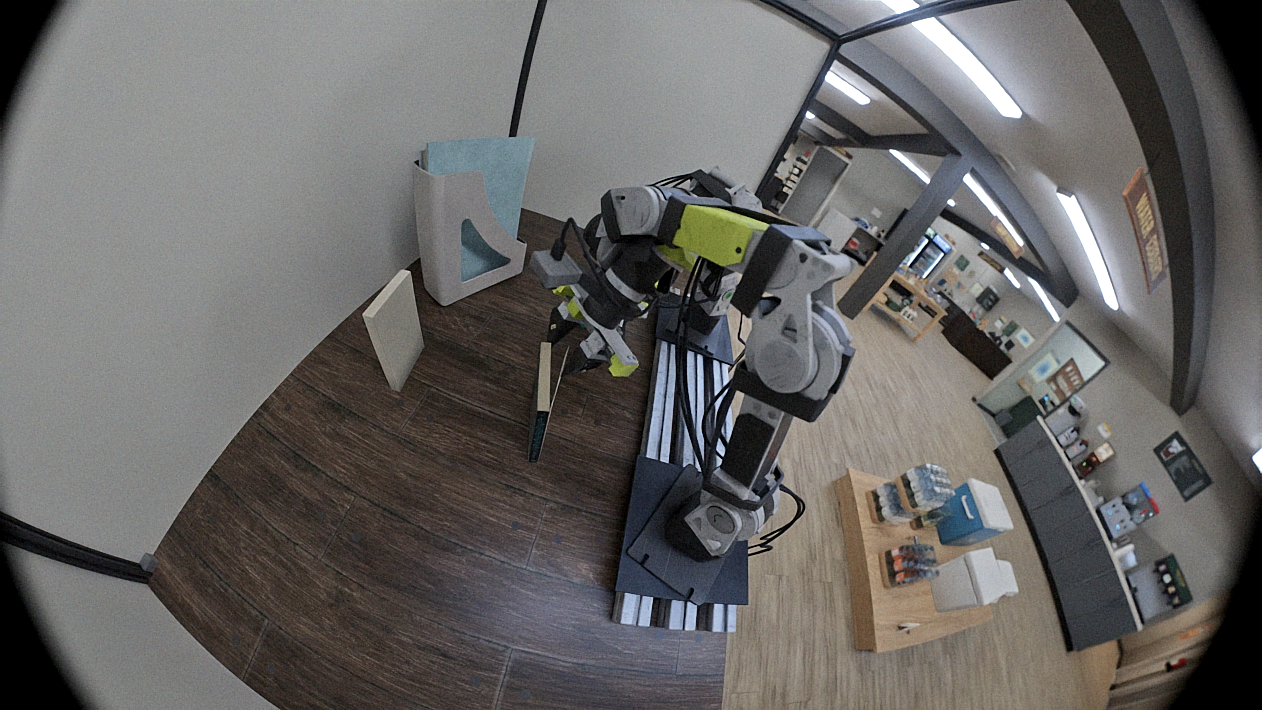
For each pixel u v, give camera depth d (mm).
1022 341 5244
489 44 518
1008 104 959
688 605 320
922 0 808
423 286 615
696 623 332
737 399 1774
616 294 354
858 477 1425
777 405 225
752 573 1043
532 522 380
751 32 567
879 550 1099
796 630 877
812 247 221
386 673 177
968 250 5968
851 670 740
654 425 520
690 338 702
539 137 853
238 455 243
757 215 274
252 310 267
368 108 337
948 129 1841
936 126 1879
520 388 530
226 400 238
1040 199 1541
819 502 1396
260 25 114
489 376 524
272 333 312
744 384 242
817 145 5835
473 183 460
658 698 245
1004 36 572
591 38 641
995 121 1291
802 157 5799
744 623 879
